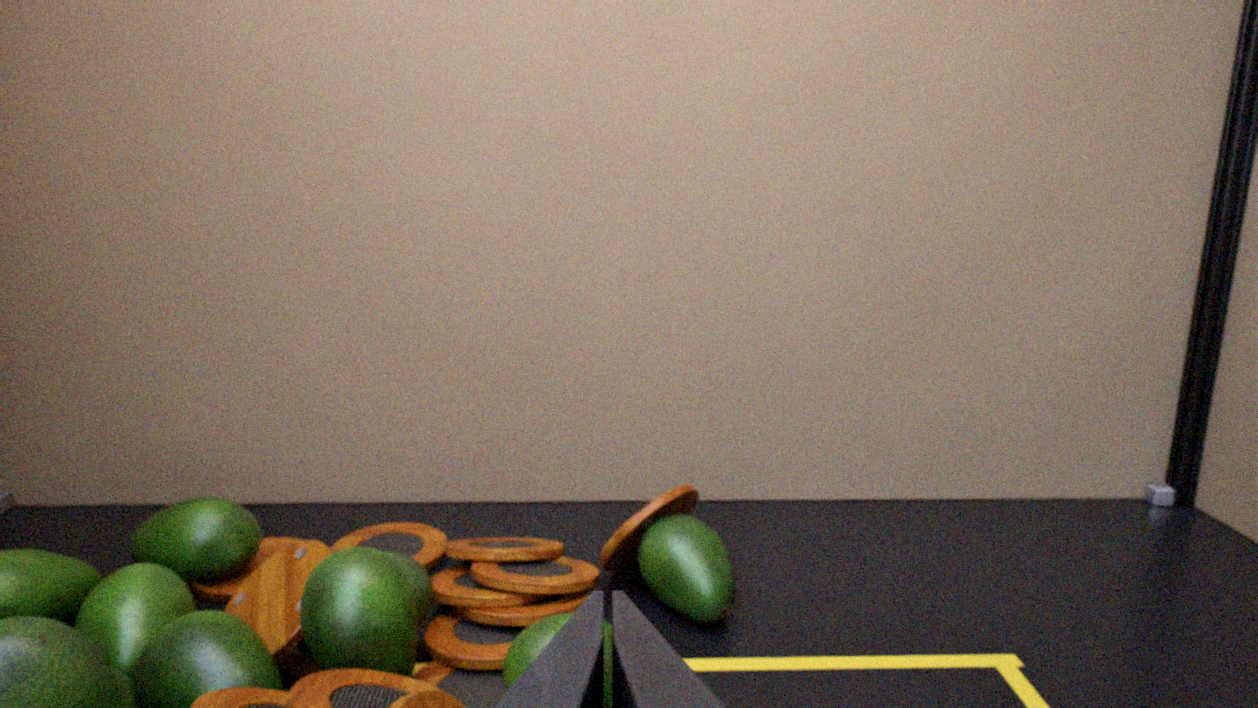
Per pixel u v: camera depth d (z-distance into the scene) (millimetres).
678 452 836
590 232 784
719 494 848
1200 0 746
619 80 753
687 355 813
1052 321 812
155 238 779
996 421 834
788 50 750
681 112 760
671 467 840
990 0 743
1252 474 763
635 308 802
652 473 841
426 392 818
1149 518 810
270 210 775
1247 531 769
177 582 570
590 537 767
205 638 479
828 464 842
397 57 745
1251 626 624
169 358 805
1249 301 765
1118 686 553
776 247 790
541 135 763
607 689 477
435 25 740
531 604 611
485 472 838
